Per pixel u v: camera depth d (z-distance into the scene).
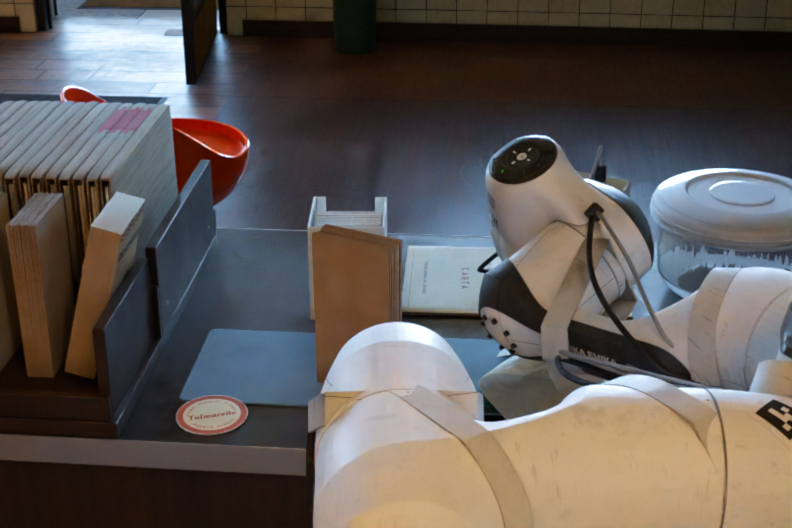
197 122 2.993
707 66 6.217
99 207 1.610
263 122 5.494
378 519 0.733
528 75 6.086
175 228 1.713
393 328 0.914
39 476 1.533
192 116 5.569
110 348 1.472
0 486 1.544
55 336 1.574
